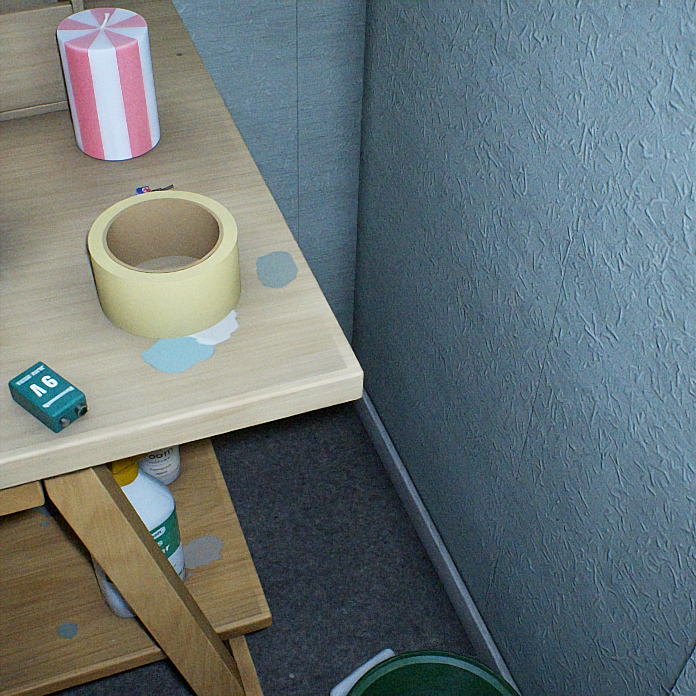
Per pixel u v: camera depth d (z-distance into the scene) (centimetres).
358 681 111.9
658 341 79.6
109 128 80.3
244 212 78.1
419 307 130.5
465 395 122.1
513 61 91.7
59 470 62.4
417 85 114.4
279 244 75.4
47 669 101.7
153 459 114.5
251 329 68.8
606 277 84.9
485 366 114.1
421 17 109.0
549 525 107.3
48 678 101.0
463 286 114.9
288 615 140.4
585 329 90.3
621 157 78.6
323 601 142.1
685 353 76.4
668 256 75.7
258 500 154.3
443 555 141.2
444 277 119.9
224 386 64.9
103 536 77.2
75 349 66.9
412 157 120.9
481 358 114.7
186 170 81.8
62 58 77.8
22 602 107.0
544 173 91.0
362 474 158.4
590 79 80.3
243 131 130.2
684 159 71.2
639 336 82.0
